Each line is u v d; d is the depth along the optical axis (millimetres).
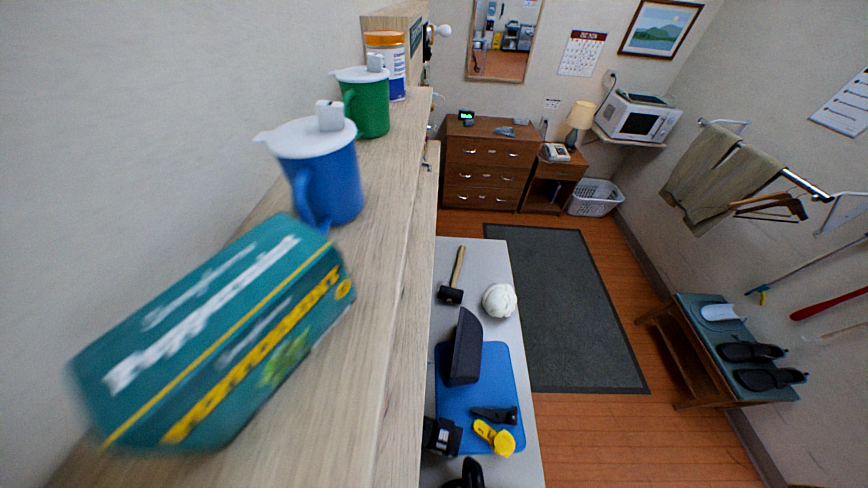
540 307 1832
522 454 584
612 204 2355
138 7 159
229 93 247
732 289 1386
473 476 417
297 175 199
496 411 635
